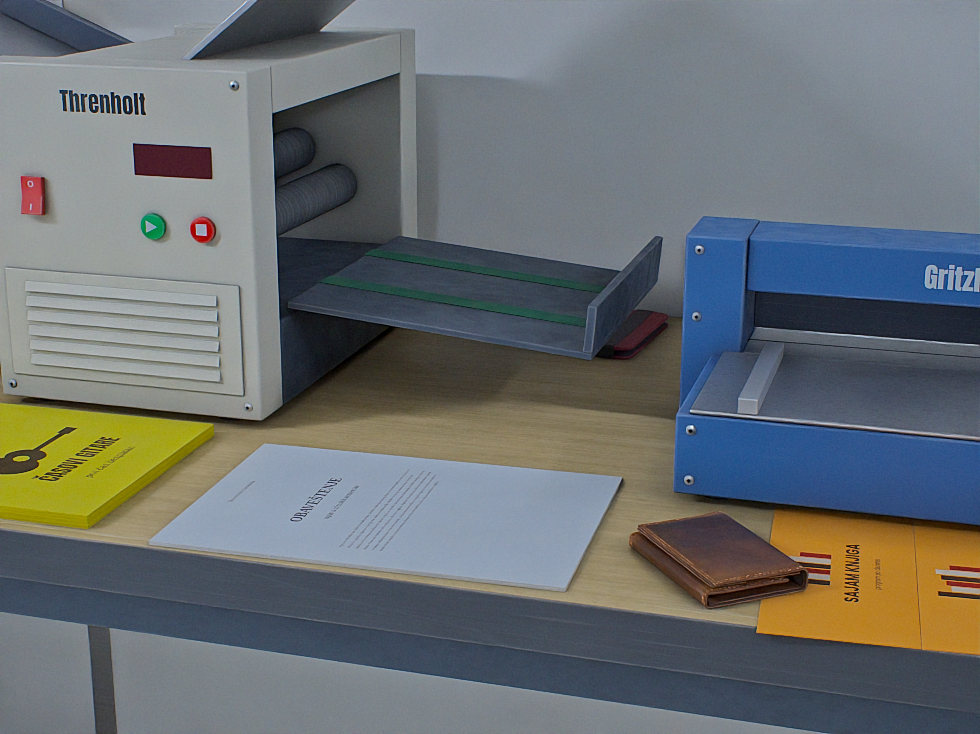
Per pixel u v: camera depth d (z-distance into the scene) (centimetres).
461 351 157.8
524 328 135.9
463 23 168.7
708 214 166.8
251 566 109.2
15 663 210.3
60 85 131.3
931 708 101.8
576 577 106.7
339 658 113.7
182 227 131.7
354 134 163.1
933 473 113.0
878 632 98.8
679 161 166.1
